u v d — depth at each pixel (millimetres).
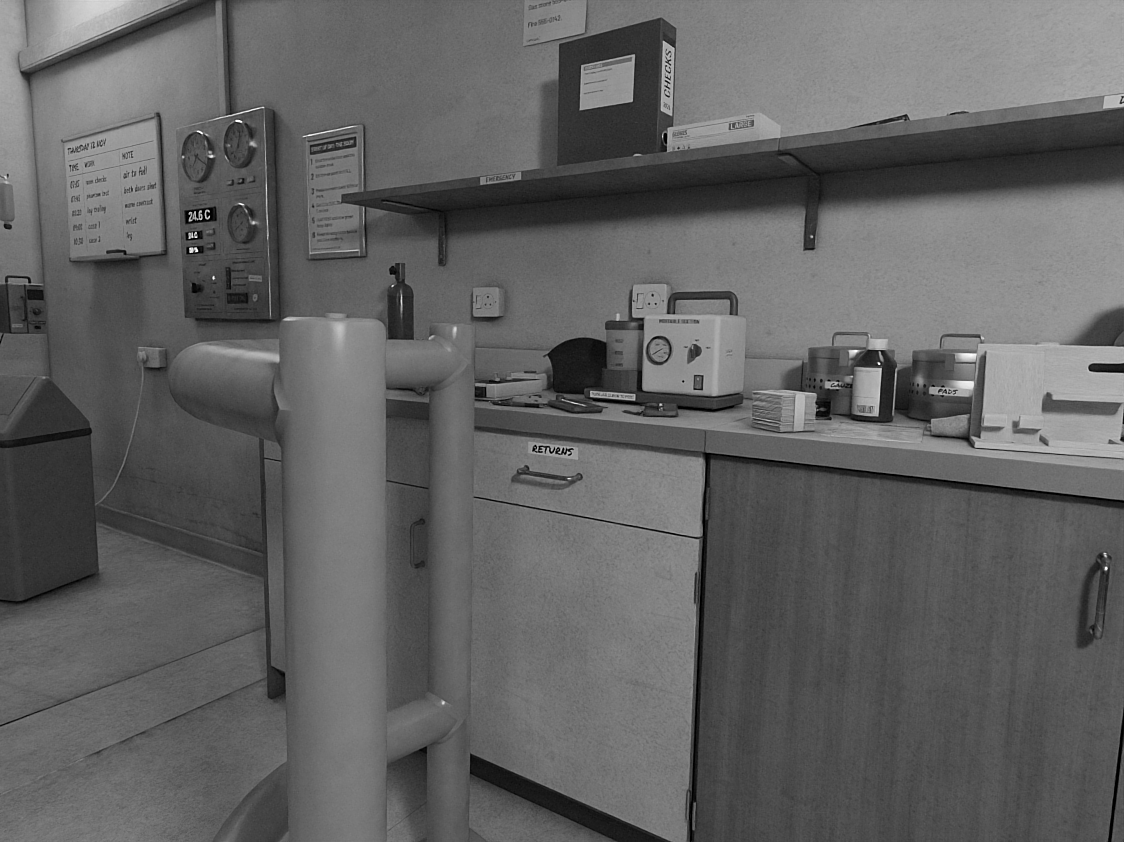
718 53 1783
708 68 1800
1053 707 1019
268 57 2725
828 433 1210
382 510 578
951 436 1186
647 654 1377
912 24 1547
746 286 1798
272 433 582
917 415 1430
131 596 2839
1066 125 1244
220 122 2849
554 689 1509
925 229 1569
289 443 545
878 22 1582
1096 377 1082
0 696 2075
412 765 1782
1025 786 1047
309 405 534
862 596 1149
